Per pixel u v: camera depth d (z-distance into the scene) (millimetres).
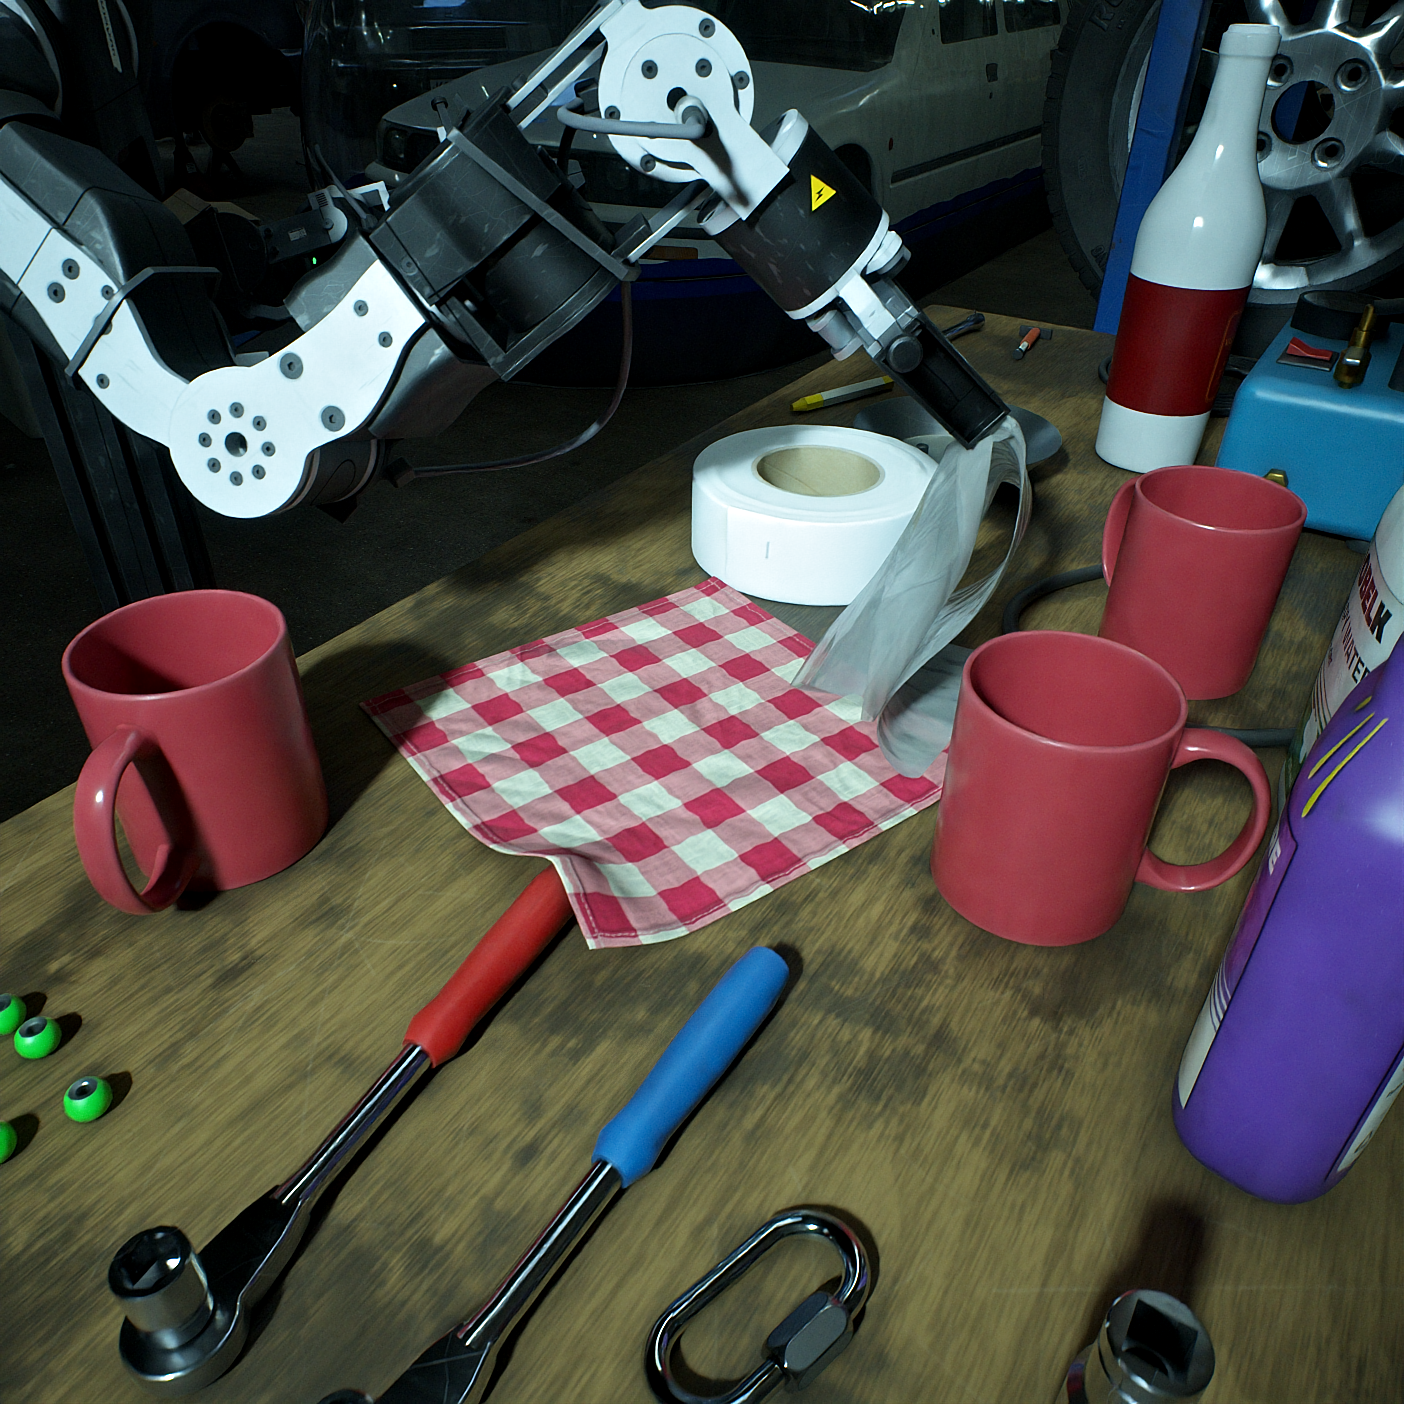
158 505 707
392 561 2616
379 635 617
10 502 2857
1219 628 548
